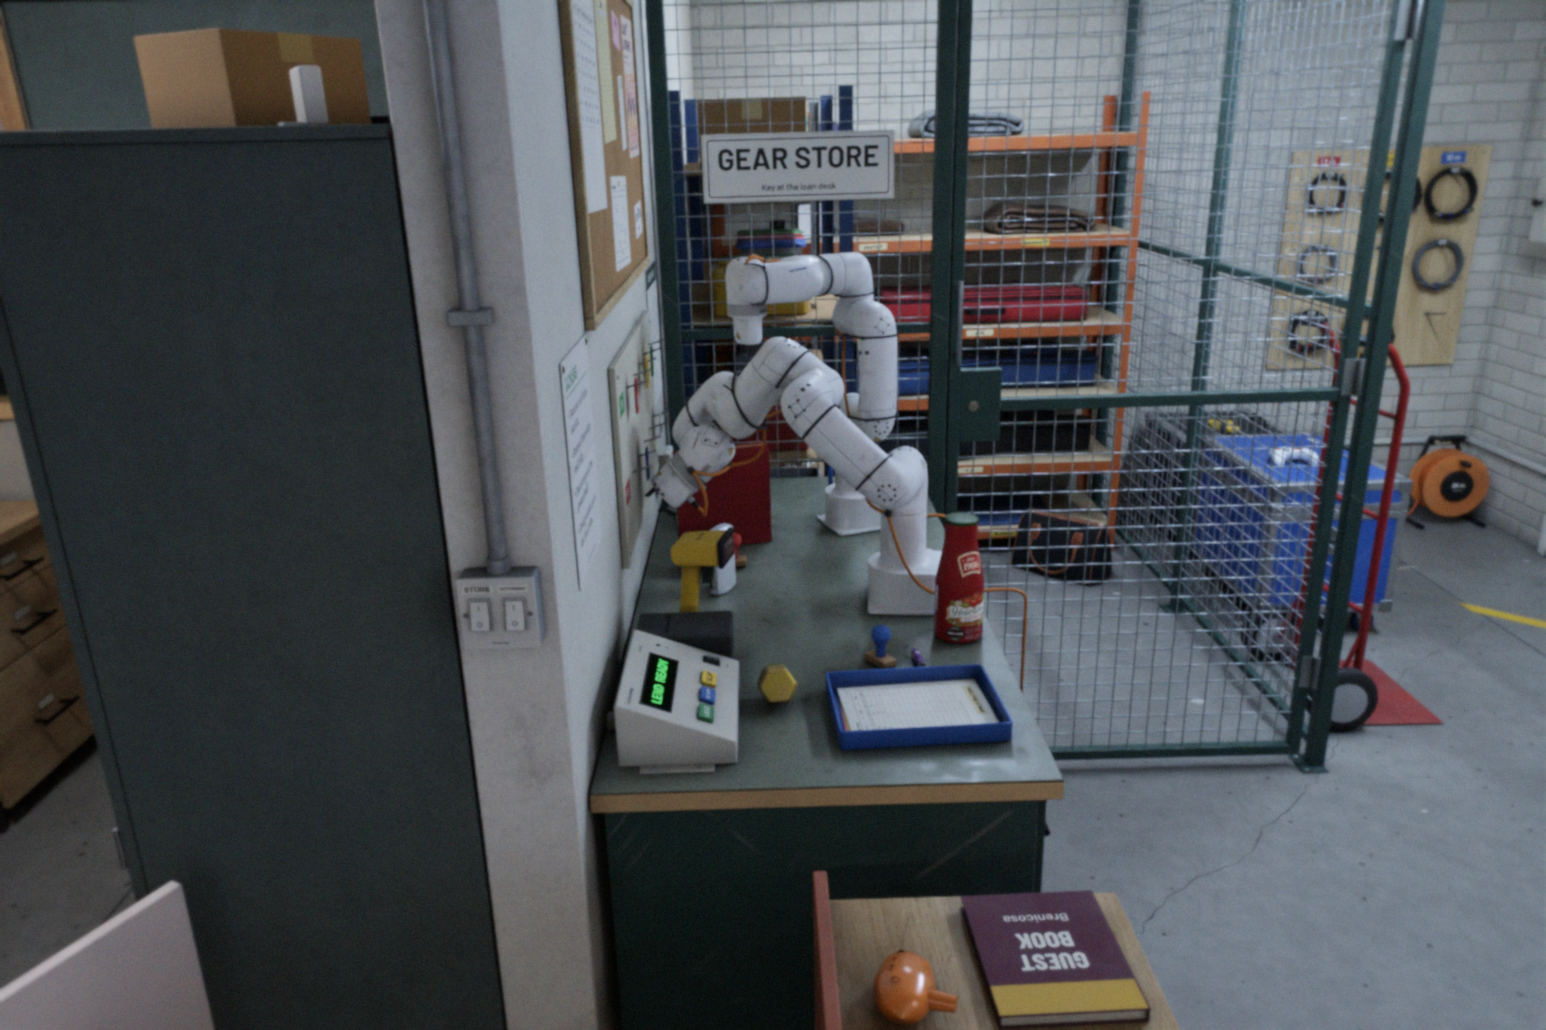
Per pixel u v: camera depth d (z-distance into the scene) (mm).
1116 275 4682
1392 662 3656
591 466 1541
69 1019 1246
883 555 1949
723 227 4639
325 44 1419
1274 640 3636
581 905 1420
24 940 2555
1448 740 3197
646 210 2437
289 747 1341
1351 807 2899
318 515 1246
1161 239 4686
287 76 1380
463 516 1249
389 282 1164
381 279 1163
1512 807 2887
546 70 1312
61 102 2878
